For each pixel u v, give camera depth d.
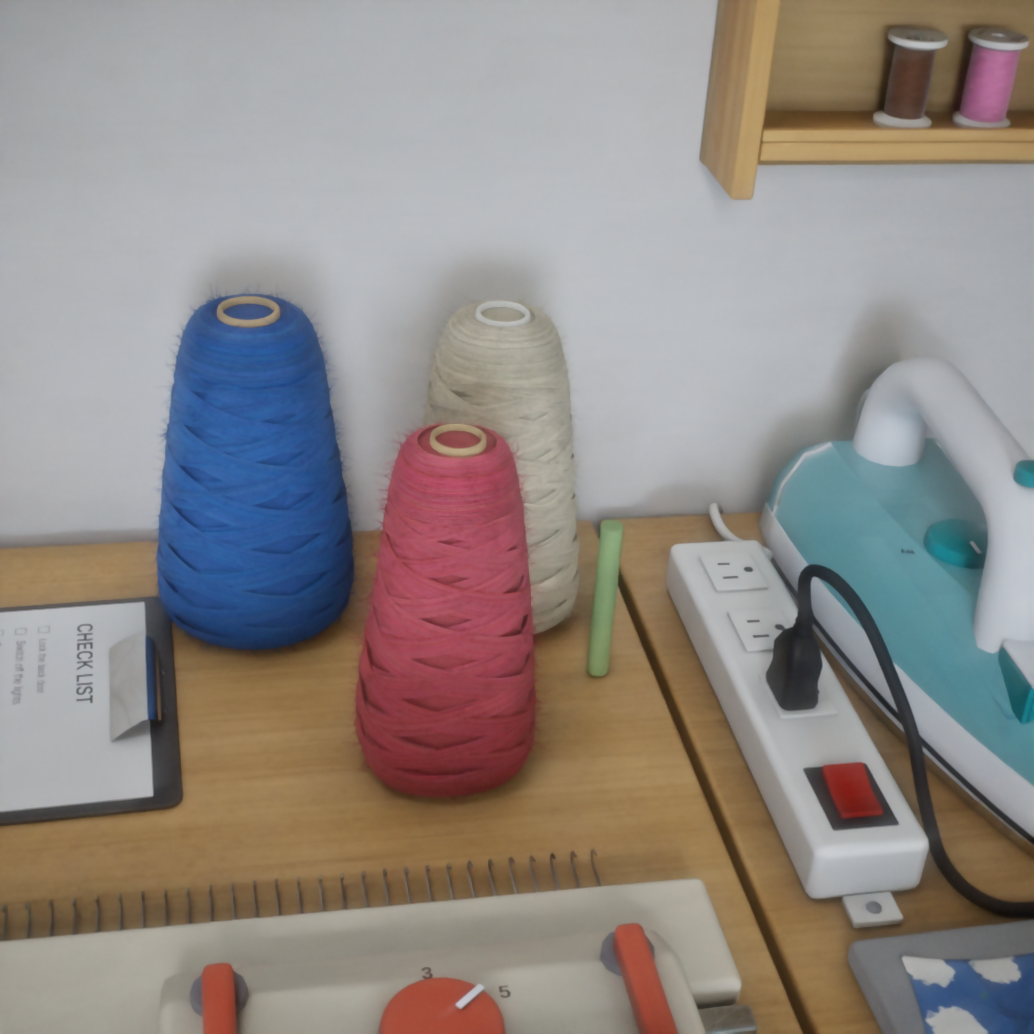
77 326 0.844
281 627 0.803
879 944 0.655
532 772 0.751
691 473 0.965
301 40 0.788
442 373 0.775
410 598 0.678
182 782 0.731
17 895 0.666
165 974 0.571
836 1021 0.636
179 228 0.826
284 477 0.768
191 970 0.573
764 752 0.733
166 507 0.789
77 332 0.846
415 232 0.851
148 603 0.842
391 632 0.691
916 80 0.811
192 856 0.691
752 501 0.984
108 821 0.706
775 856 0.713
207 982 0.497
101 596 0.849
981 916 0.690
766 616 0.814
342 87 0.804
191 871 0.684
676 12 0.815
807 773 0.714
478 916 0.604
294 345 0.752
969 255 0.921
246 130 0.806
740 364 0.931
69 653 0.801
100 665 0.794
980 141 0.817
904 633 0.785
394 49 0.798
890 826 0.689
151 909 0.664
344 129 0.815
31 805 0.707
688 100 0.841
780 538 0.891
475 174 0.840
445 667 0.693
